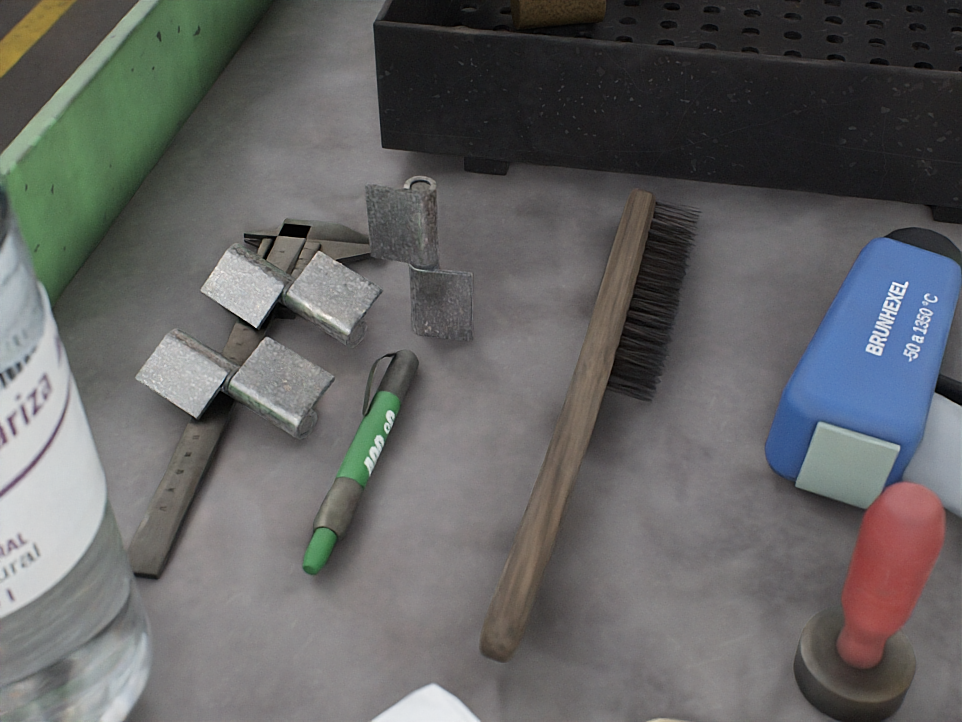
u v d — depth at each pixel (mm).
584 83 618
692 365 561
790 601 464
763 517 494
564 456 480
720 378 554
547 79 620
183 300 595
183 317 586
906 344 498
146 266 615
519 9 742
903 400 475
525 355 566
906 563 374
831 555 480
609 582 470
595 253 623
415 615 459
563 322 583
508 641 421
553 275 610
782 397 483
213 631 454
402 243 540
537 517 455
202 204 655
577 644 449
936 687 436
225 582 470
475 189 665
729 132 622
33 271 568
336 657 445
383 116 654
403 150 667
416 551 481
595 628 455
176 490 500
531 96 629
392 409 526
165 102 682
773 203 655
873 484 479
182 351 540
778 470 499
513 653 427
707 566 476
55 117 570
